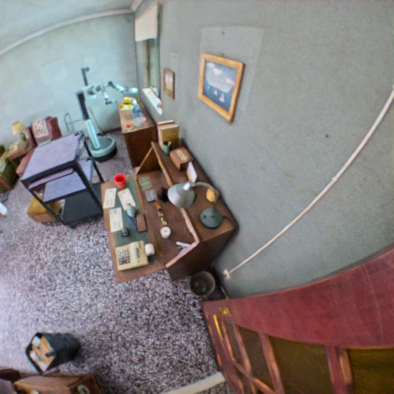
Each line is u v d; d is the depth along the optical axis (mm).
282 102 406
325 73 241
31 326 970
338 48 174
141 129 1987
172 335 1260
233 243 1046
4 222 1709
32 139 1910
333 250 370
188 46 736
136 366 1008
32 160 1169
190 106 1017
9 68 1111
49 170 1107
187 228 1191
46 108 2144
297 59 287
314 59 245
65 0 532
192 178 1021
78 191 1441
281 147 481
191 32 643
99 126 3087
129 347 1129
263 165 593
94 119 2905
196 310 1438
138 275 956
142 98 2792
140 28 1296
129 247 1031
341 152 291
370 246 249
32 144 1944
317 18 163
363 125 212
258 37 350
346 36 138
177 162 1104
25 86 1568
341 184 315
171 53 974
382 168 197
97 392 623
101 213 1855
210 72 666
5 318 871
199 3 459
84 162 1704
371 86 155
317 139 347
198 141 1086
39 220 1717
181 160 1101
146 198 1332
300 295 207
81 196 1967
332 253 375
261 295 336
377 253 100
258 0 250
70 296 1344
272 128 487
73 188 1457
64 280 1440
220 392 864
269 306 300
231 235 949
